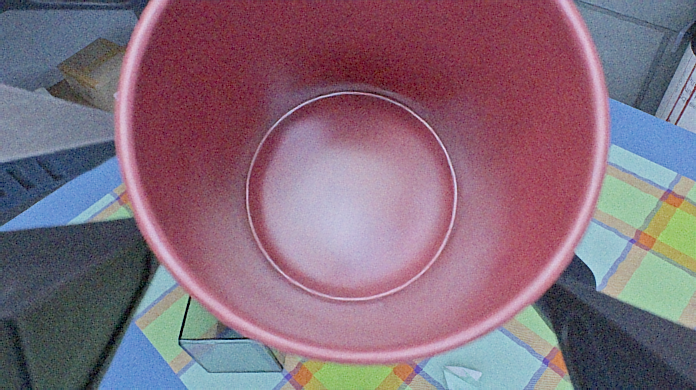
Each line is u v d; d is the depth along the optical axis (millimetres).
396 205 170
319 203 169
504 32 100
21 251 66
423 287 141
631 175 559
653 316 86
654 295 468
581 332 89
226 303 74
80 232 78
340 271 166
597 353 83
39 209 635
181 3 83
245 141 155
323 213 169
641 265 488
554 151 94
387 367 454
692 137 585
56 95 1872
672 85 671
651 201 534
